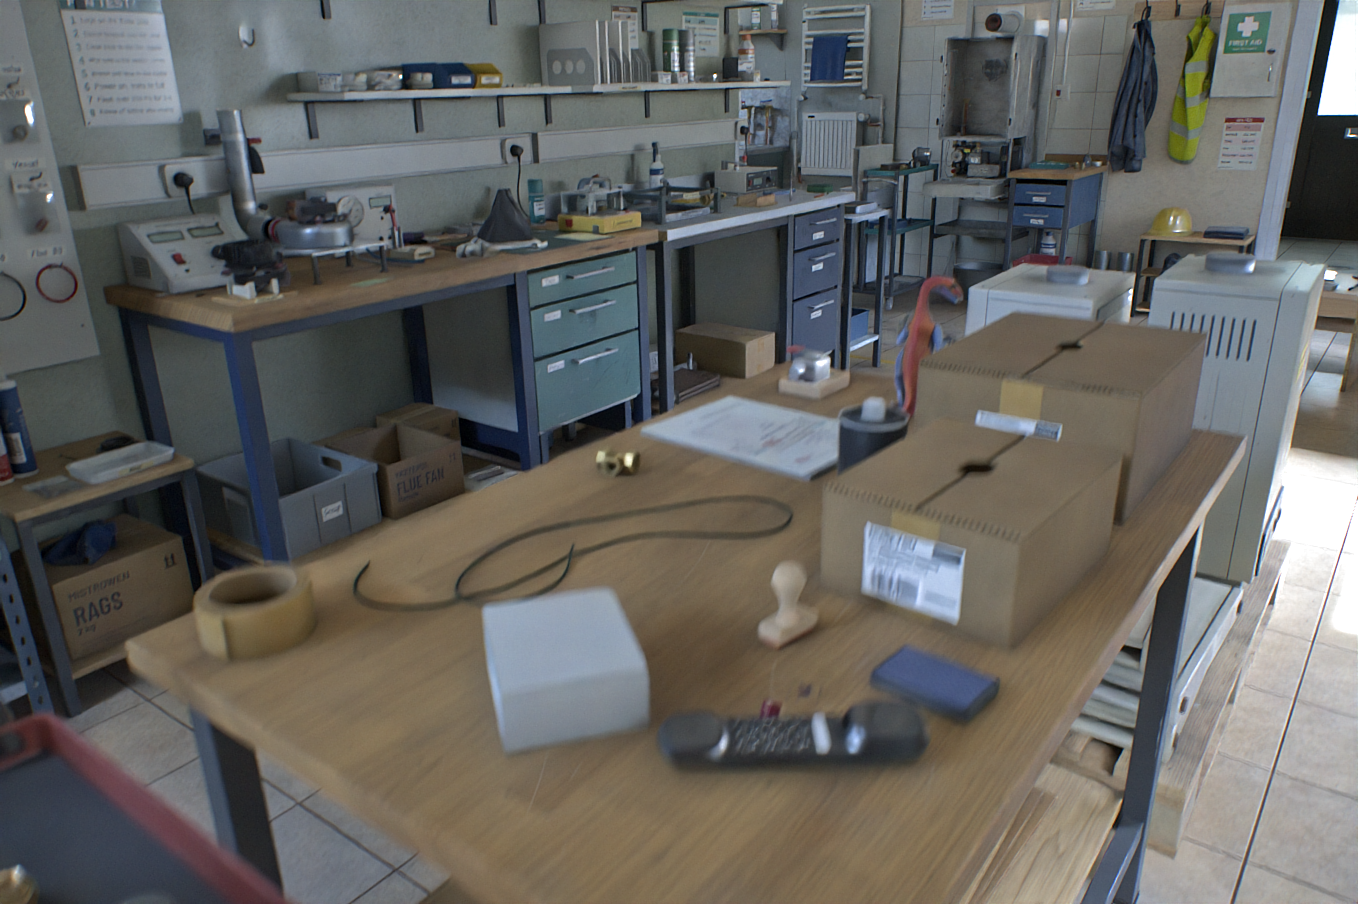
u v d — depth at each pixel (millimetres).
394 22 2991
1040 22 5759
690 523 1162
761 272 4114
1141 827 1582
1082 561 997
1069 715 814
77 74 2343
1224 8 5093
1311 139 7882
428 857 697
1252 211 5397
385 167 3018
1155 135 5574
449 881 1185
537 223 3377
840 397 1609
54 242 2349
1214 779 1952
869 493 940
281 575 968
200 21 2545
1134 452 1104
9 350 2318
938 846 665
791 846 668
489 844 676
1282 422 2159
